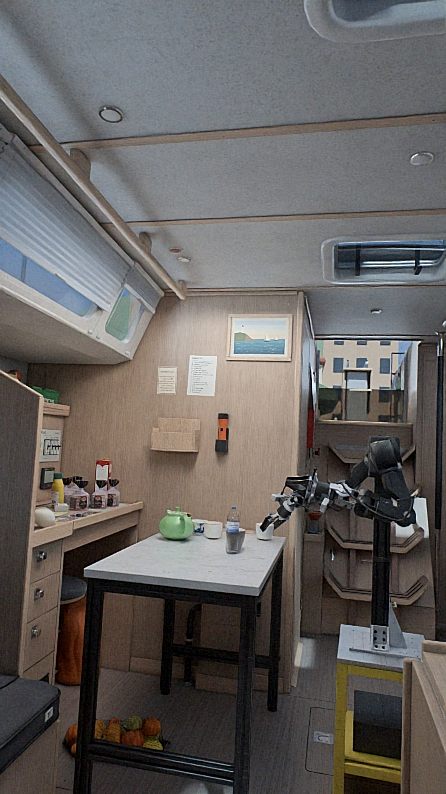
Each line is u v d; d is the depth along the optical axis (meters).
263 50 1.076
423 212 1.751
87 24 1.031
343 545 3.470
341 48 1.060
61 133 1.408
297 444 2.647
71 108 1.298
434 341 3.800
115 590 1.693
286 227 1.943
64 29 1.046
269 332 2.730
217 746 2.080
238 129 1.346
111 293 2.305
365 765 1.774
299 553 2.996
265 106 1.254
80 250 1.932
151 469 2.798
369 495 1.802
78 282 2.030
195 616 2.678
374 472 1.944
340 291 2.702
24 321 1.971
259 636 2.603
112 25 1.030
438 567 3.353
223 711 2.353
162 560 1.880
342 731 1.790
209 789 1.821
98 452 2.870
